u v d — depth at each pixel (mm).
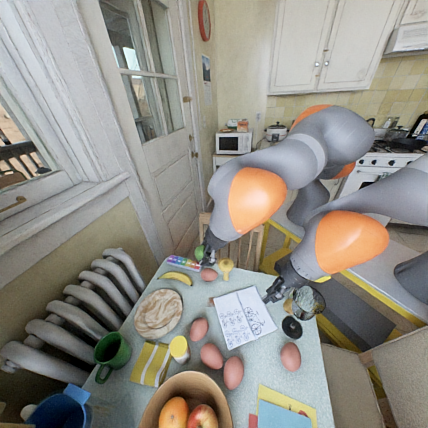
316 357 539
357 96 1834
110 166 782
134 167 927
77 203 634
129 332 626
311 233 412
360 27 1369
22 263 527
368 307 1046
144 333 606
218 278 787
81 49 608
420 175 303
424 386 485
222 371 524
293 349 514
